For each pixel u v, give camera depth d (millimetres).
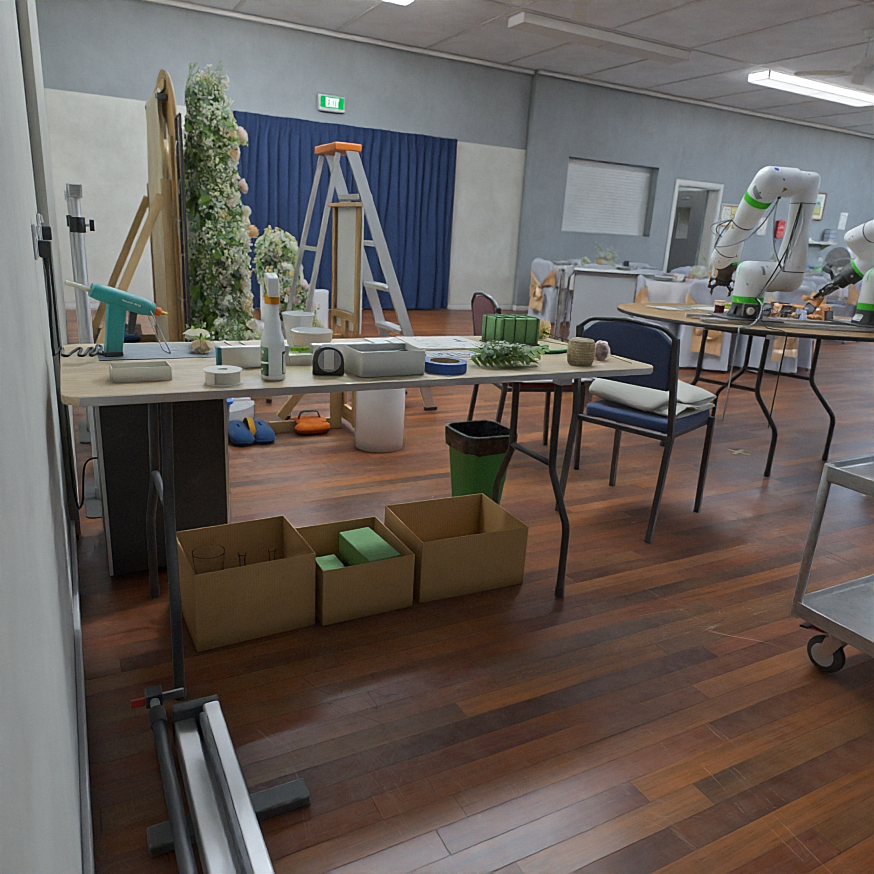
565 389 3238
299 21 7892
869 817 1373
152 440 1775
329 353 1567
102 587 2051
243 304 4545
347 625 1929
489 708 1625
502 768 1444
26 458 774
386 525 2263
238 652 1780
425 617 1992
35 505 841
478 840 1269
